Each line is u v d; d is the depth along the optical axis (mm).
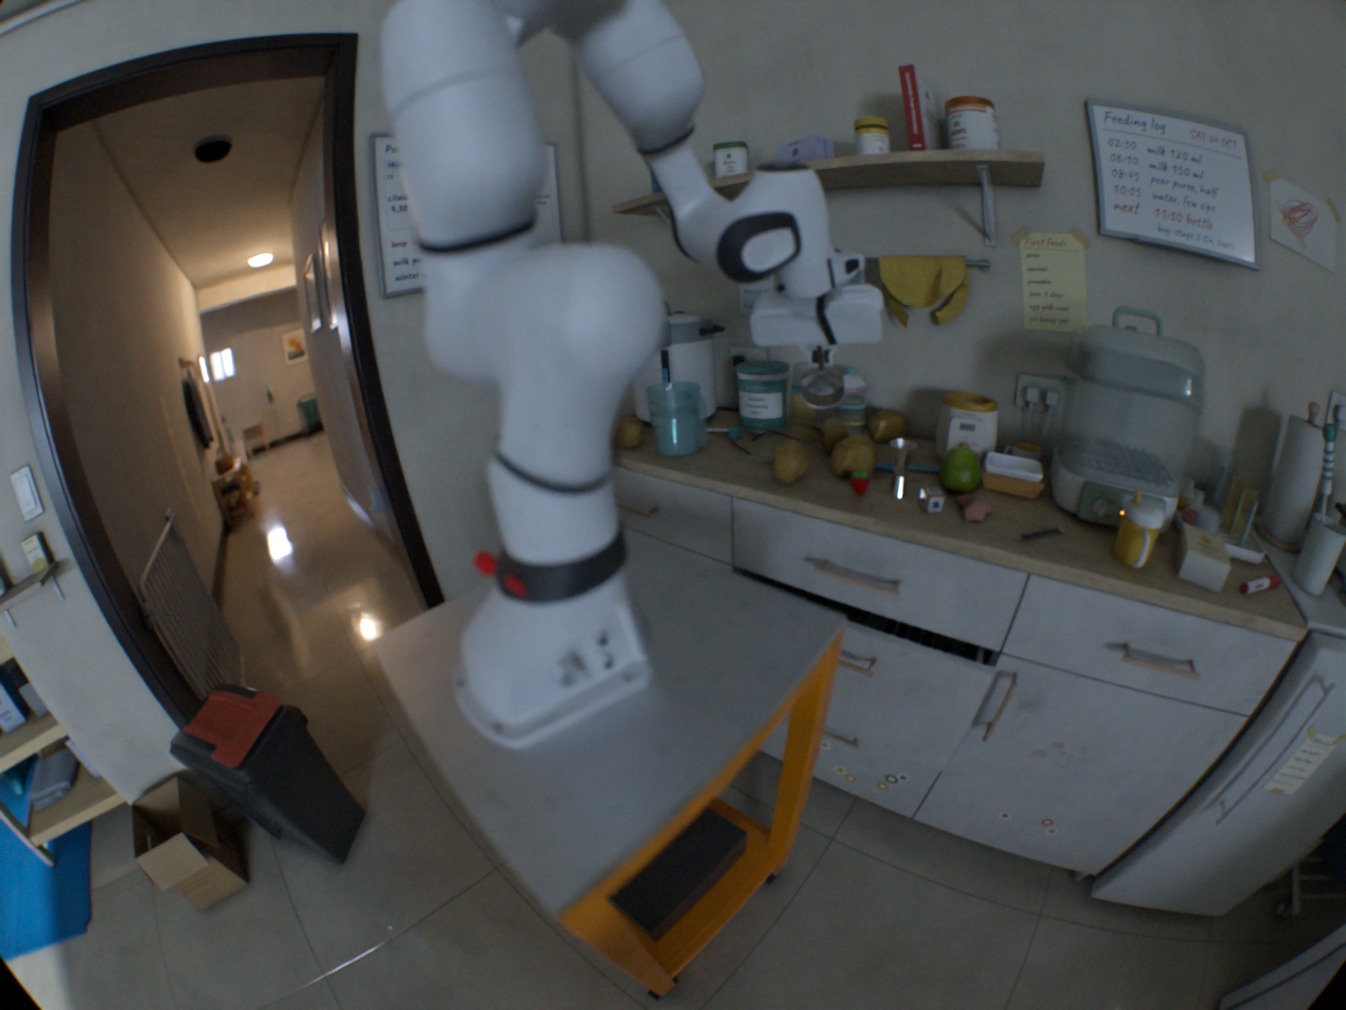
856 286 574
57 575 381
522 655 362
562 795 304
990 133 565
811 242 513
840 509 714
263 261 3469
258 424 5258
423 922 652
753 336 684
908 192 815
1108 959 298
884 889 714
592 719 379
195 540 1784
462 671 426
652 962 384
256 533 2728
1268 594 276
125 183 877
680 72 325
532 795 303
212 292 3569
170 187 1236
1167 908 292
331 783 816
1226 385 462
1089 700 486
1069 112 496
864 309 582
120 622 531
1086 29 359
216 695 698
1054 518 600
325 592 2000
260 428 5463
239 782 547
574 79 1233
